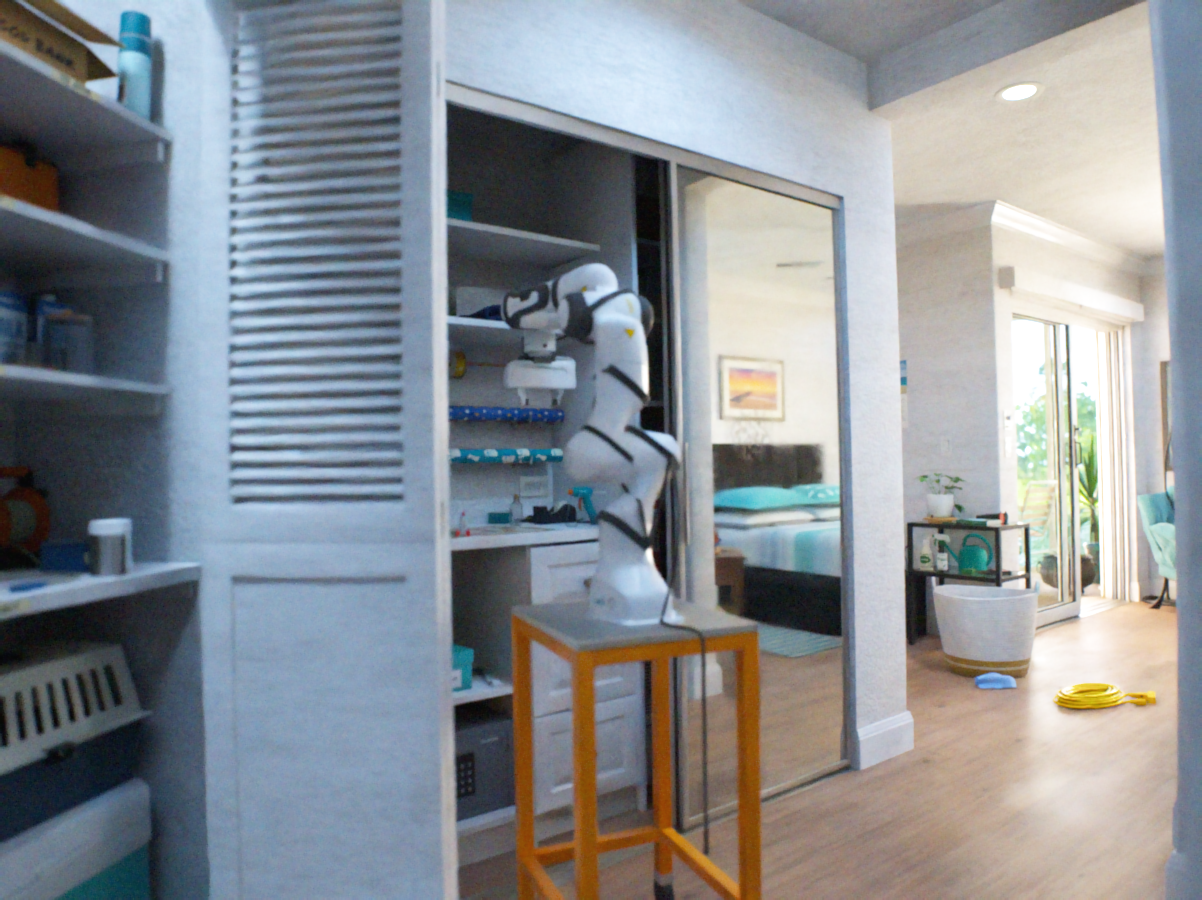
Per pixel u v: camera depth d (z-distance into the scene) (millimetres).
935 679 3946
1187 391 520
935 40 2740
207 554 1414
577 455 1648
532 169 2904
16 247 1519
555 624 1621
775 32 2663
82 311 1723
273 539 1402
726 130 2506
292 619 1404
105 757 1512
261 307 1416
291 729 1400
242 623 1412
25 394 1585
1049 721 3249
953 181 4254
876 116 2993
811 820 2416
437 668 1371
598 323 1727
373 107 1469
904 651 3001
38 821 1367
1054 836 2244
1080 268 5415
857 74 2931
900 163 3991
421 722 1371
